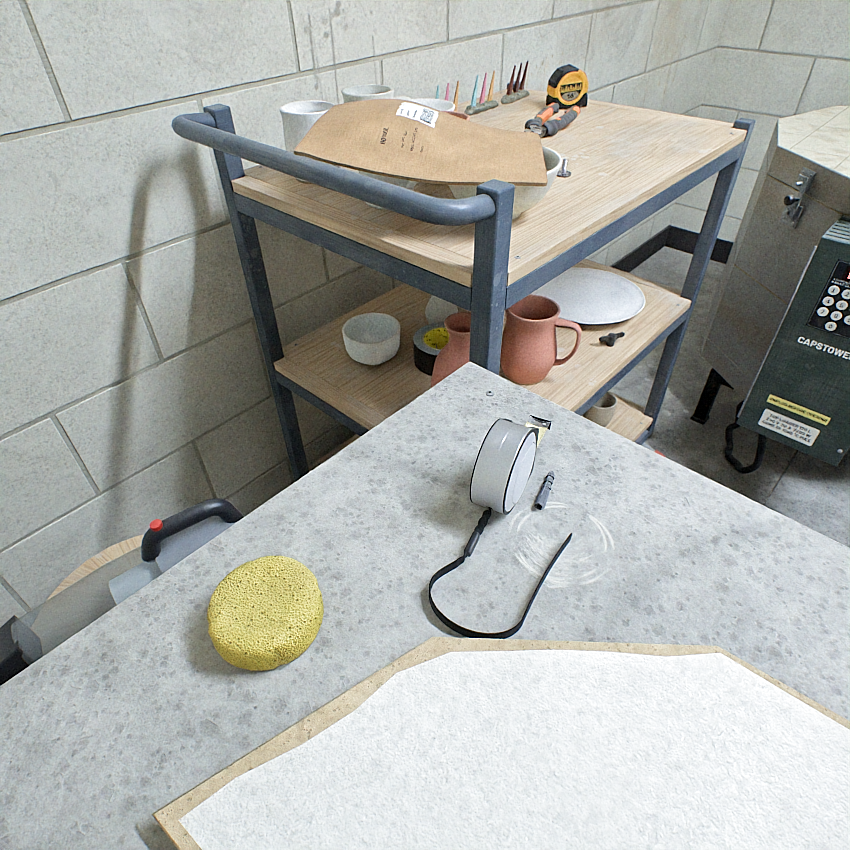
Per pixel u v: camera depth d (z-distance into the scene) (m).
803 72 2.094
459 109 1.210
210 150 0.961
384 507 0.457
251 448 1.333
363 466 0.491
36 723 0.339
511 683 0.335
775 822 0.282
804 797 0.289
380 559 0.420
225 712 0.341
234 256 1.079
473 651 0.350
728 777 0.297
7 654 0.735
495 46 1.341
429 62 1.218
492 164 0.704
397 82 1.179
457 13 1.215
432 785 0.296
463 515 0.449
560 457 0.495
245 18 0.907
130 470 1.118
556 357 1.140
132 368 1.027
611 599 0.393
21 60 0.731
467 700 0.328
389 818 0.286
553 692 0.330
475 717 0.321
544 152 0.770
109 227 0.895
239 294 1.124
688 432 1.778
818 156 1.277
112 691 0.352
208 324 1.103
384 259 0.751
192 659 0.366
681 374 1.998
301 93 1.033
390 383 1.087
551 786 0.295
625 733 0.313
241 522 0.448
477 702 0.327
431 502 0.460
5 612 1.055
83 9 0.754
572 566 0.413
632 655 0.346
